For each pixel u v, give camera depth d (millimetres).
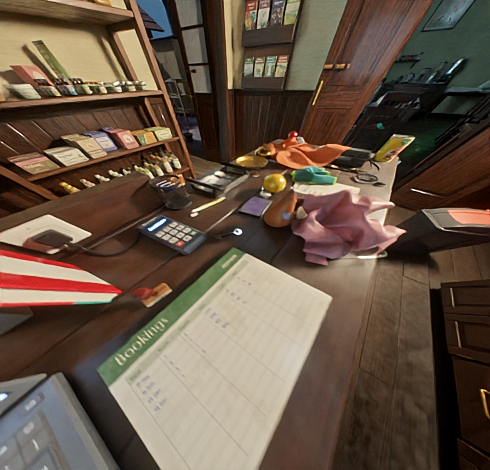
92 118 940
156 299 236
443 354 778
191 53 1444
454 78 4004
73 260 302
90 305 241
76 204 272
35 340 210
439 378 718
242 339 192
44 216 245
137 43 900
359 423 629
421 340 820
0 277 130
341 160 582
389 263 1152
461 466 518
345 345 202
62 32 705
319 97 1223
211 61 1406
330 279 266
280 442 149
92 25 753
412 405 661
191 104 4999
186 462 131
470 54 3655
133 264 293
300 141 719
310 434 152
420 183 1387
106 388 177
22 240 239
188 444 138
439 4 3379
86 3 567
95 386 178
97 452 140
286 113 1529
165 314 213
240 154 2254
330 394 171
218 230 354
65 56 747
